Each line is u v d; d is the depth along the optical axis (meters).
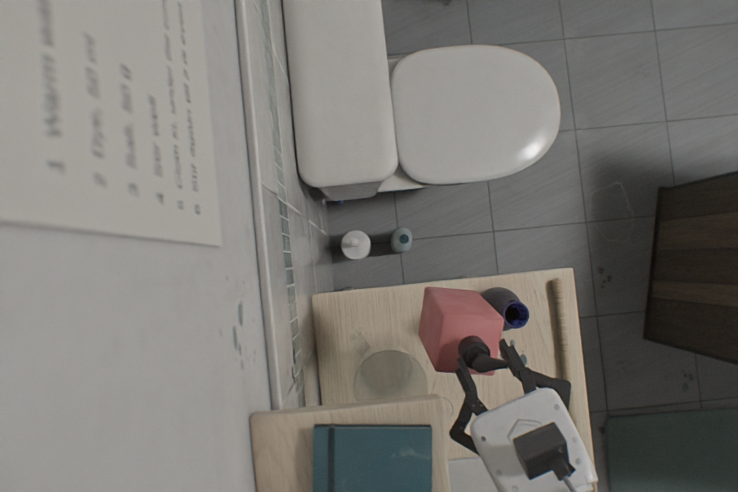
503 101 1.342
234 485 0.397
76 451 0.196
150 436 0.261
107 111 0.244
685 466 1.747
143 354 0.263
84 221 0.214
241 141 0.551
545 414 0.520
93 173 0.225
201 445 0.334
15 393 0.166
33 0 0.193
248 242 0.537
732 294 1.368
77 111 0.217
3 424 0.160
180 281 0.327
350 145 0.957
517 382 0.956
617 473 1.748
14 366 0.167
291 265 0.770
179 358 0.311
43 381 0.181
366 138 0.958
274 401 0.565
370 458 0.446
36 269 0.183
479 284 0.962
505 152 1.339
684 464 1.747
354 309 0.961
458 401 0.955
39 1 0.197
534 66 1.350
